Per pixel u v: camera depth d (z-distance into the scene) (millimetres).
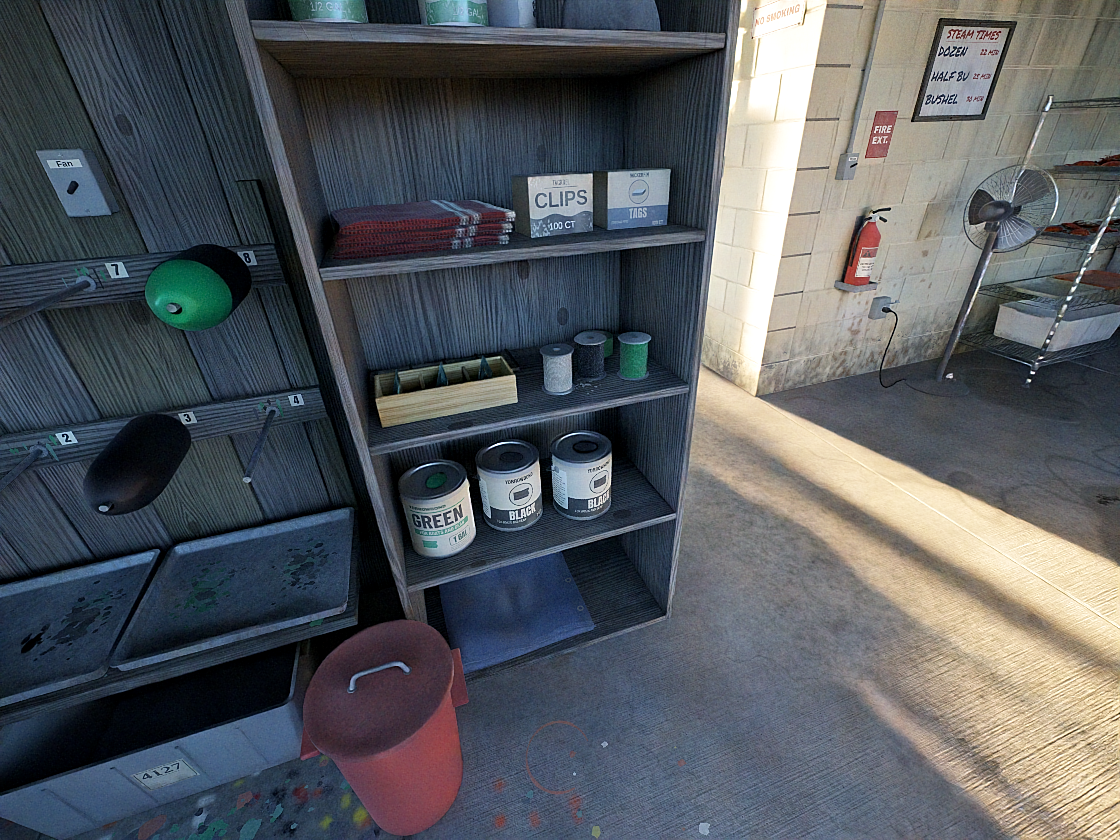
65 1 858
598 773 1202
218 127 1001
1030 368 3125
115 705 1383
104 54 903
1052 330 2729
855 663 1428
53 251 1005
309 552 1299
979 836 1069
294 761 1251
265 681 1438
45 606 1172
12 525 1215
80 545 1292
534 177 933
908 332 3108
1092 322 2906
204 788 1192
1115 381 2926
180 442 1102
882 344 3080
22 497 1194
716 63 871
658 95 1058
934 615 1560
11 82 881
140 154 981
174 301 805
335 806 1161
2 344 1047
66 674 1013
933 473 2205
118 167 979
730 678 1402
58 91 905
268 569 1251
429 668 1022
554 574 1672
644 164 1167
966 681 1370
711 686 1384
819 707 1322
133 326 1110
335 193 1092
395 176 1115
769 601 1630
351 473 1455
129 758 1047
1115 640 1463
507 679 1423
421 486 1194
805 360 2919
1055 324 2711
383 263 822
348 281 1183
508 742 1272
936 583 1670
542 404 1100
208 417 1183
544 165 1208
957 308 3158
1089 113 2765
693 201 1012
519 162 1187
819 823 1100
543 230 985
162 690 1425
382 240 850
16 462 1093
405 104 1059
